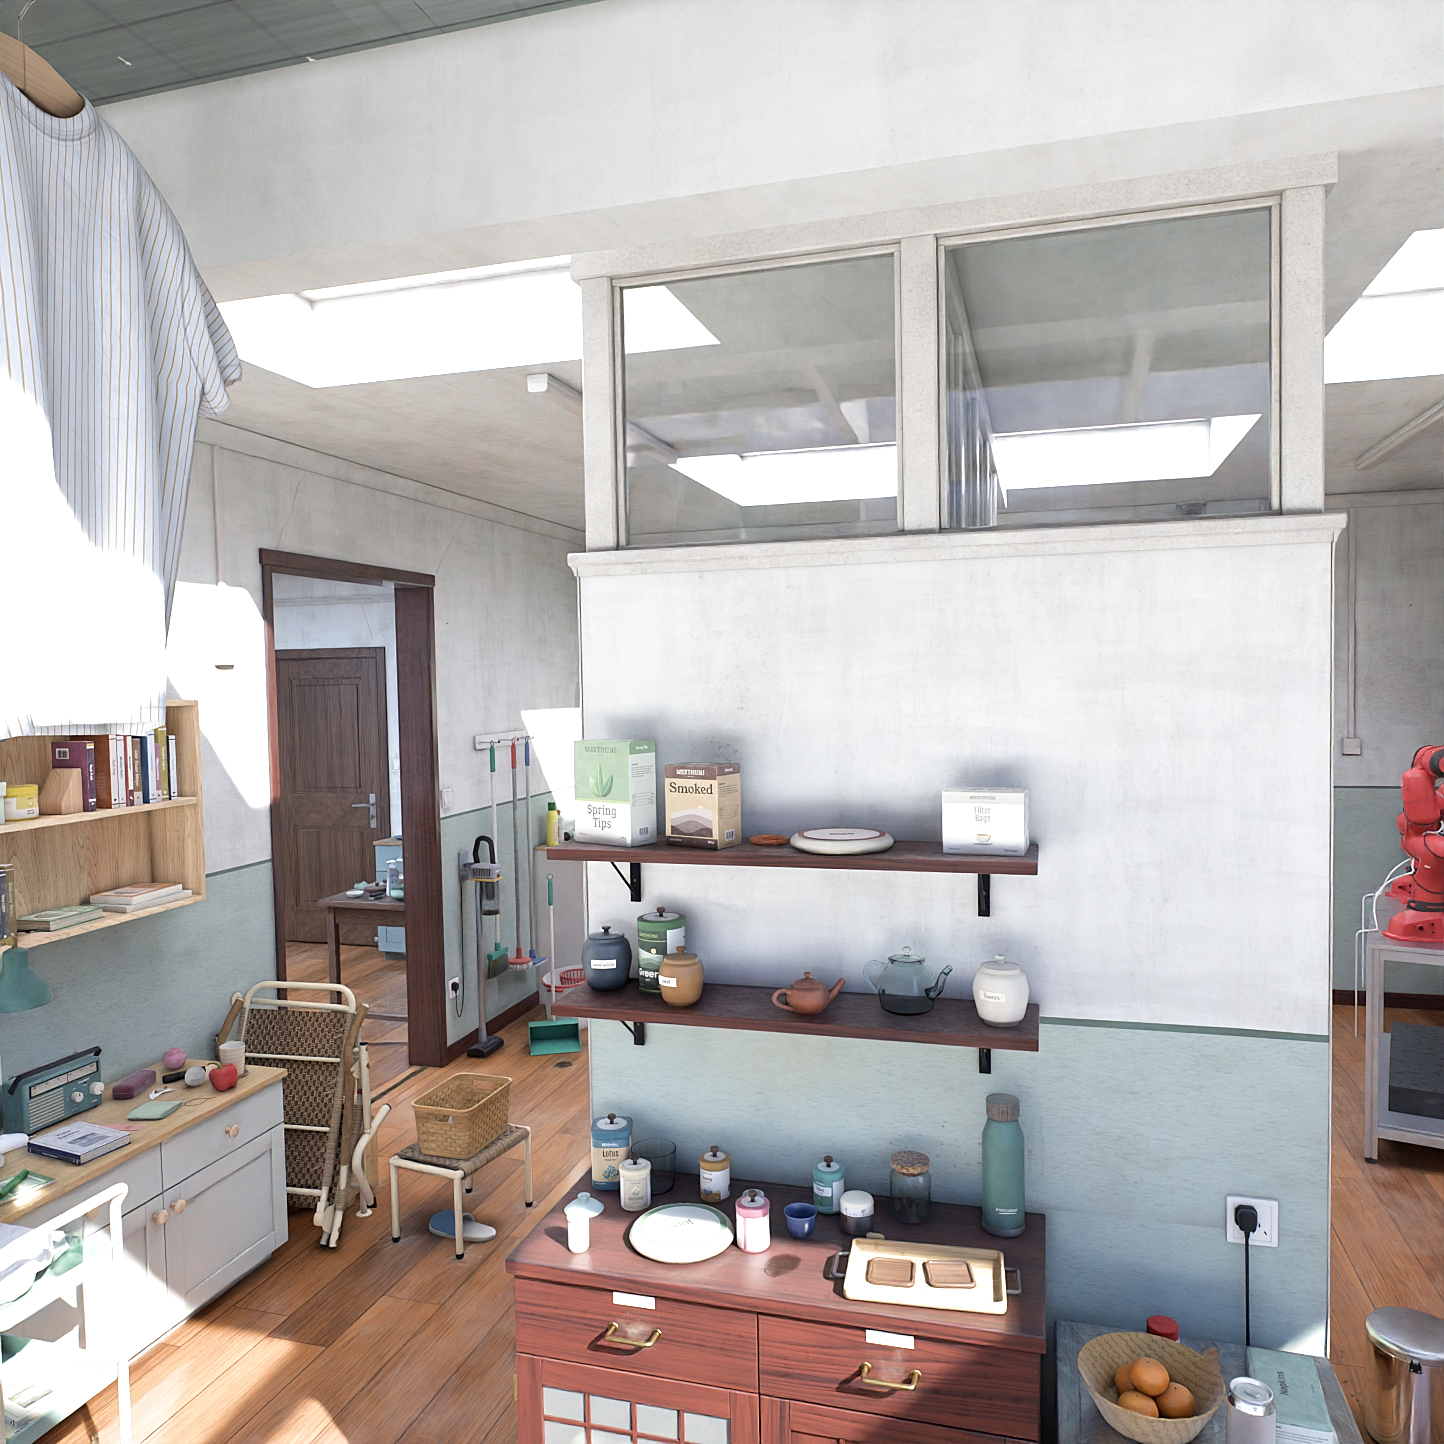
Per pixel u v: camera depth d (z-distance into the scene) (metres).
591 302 2.244
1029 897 2.036
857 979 2.135
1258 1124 1.942
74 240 1.169
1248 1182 1.951
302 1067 3.708
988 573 2.030
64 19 1.736
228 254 1.936
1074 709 1.999
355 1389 2.838
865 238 2.076
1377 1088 3.993
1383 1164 4.009
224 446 3.848
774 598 2.147
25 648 1.097
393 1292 3.289
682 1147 2.254
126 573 1.200
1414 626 5.743
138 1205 2.910
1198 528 1.910
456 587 5.375
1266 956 1.927
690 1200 2.127
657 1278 1.852
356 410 3.632
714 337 2.980
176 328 1.313
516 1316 1.935
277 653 7.718
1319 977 1.904
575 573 2.249
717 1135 2.231
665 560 2.192
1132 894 1.985
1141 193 1.936
